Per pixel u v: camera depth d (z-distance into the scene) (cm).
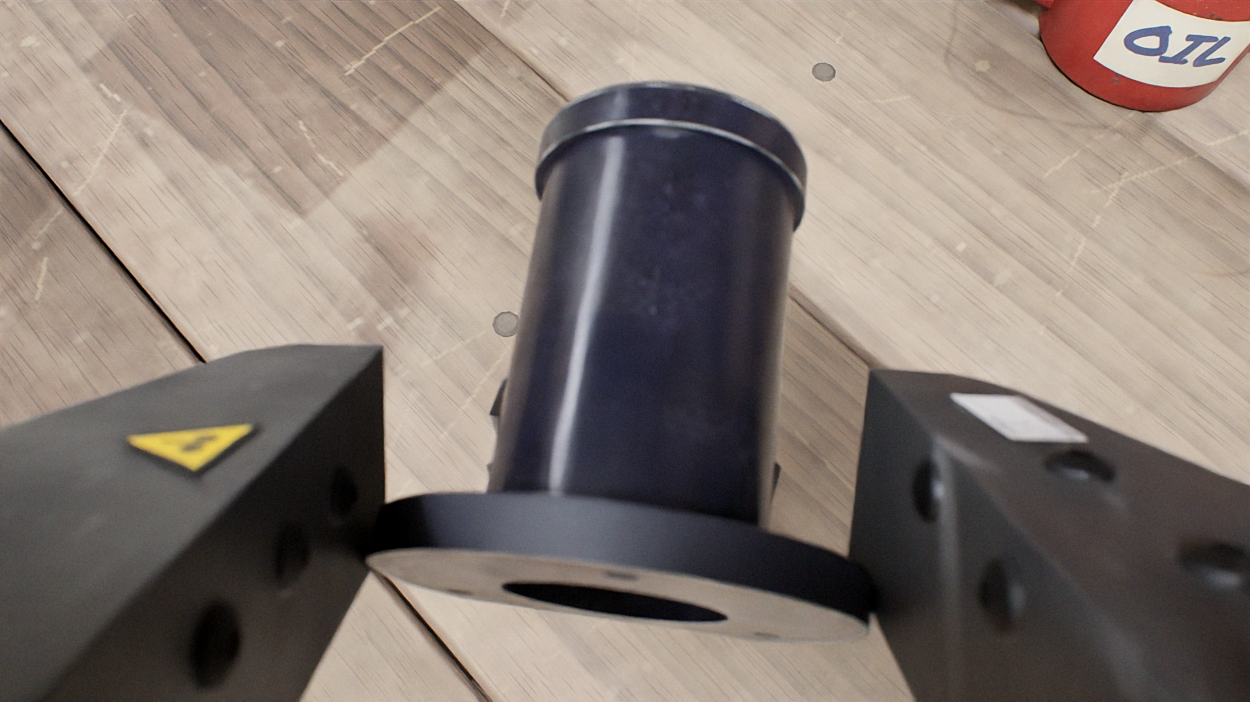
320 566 9.0
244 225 34.5
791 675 28.6
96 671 5.1
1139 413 32.7
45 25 38.0
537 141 36.6
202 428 8.1
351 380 9.8
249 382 9.6
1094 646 5.8
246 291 33.3
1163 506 7.6
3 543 6.1
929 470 8.7
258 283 33.5
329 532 9.3
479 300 33.6
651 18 39.4
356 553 10.3
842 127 37.4
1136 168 37.1
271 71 37.5
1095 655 5.8
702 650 28.8
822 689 28.5
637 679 28.4
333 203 35.0
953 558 8.2
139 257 33.7
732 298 10.9
